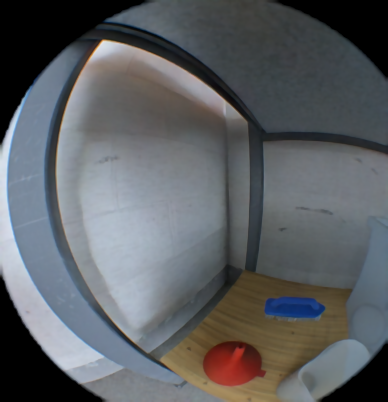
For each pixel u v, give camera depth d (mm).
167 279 332
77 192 142
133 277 244
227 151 543
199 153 390
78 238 146
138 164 238
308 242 406
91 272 162
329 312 192
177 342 315
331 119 154
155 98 224
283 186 432
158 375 87
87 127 128
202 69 104
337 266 335
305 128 242
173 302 353
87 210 162
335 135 219
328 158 309
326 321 169
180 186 344
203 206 439
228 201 596
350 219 293
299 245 430
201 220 437
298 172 388
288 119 219
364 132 124
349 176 272
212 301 544
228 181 559
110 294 190
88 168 153
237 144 496
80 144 128
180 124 308
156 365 91
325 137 241
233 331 226
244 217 550
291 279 463
